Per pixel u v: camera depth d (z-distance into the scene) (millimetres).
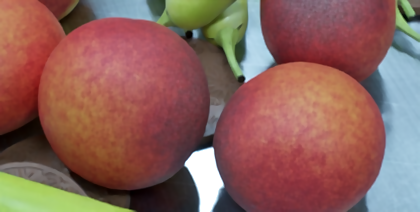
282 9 392
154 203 387
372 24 389
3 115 368
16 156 392
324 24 384
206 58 433
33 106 377
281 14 392
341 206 347
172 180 395
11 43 364
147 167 353
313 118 337
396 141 416
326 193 340
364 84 437
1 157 390
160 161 353
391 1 403
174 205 387
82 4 462
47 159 392
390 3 401
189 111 349
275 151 336
